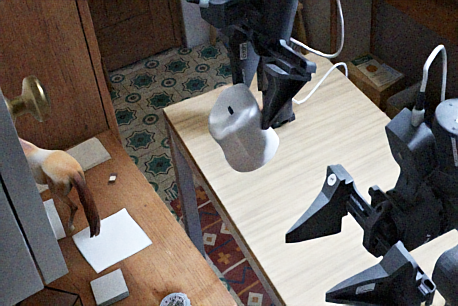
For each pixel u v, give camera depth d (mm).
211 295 911
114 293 902
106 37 2887
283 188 1023
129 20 2923
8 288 466
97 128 1201
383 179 1040
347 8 2742
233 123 731
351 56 2854
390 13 2513
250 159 761
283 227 960
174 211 2332
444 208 589
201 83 2935
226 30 753
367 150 1093
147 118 2739
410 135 518
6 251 450
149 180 2453
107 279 920
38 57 1058
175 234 996
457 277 719
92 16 2793
